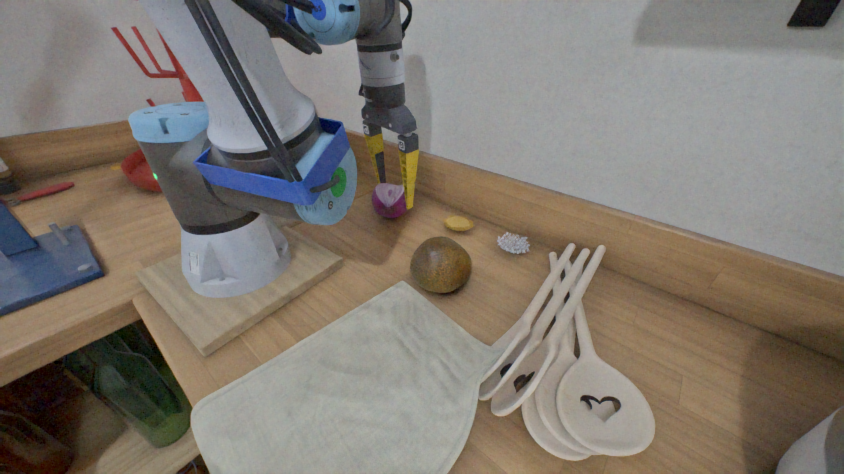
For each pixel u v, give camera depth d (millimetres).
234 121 229
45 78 656
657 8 328
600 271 459
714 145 345
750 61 303
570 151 445
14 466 559
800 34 278
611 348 348
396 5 376
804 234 330
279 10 315
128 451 582
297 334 355
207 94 218
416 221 567
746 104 317
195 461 905
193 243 352
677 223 399
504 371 306
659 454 261
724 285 378
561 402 250
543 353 297
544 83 429
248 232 369
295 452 256
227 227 352
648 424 217
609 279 445
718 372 326
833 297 322
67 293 400
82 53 681
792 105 298
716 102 330
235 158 247
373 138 522
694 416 288
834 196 305
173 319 355
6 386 667
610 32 361
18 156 655
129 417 632
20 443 590
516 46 432
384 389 301
